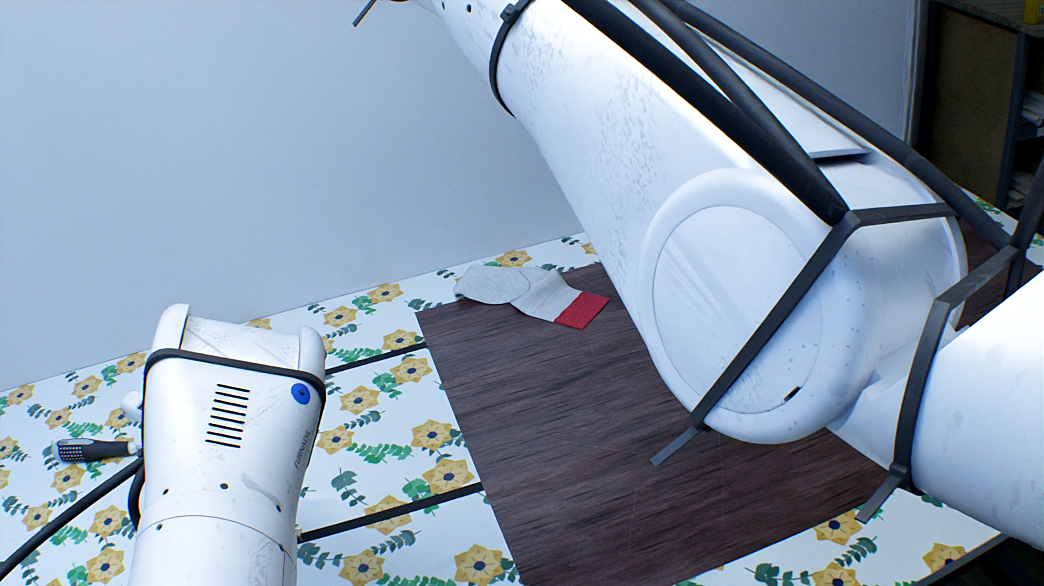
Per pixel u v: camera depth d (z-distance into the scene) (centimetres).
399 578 67.6
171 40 84.8
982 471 17.7
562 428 82.0
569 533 70.0
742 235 22.4
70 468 83.5
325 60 92.5
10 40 77.2
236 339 41.8
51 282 93.9
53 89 82.2
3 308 92.9
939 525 64.0
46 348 98.0
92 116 85.7
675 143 24.3
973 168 202.8
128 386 96.6
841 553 63.7
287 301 107.2
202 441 35.4
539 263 110.8
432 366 93.6
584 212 28.6
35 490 80.5
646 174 25.3
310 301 108.4
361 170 101.3
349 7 90.2
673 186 24.5
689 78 18.2
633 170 25.8
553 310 100.0
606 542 68.6
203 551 30.2
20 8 75.9
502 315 100.9
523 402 86.2
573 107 27.7
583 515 71.7
